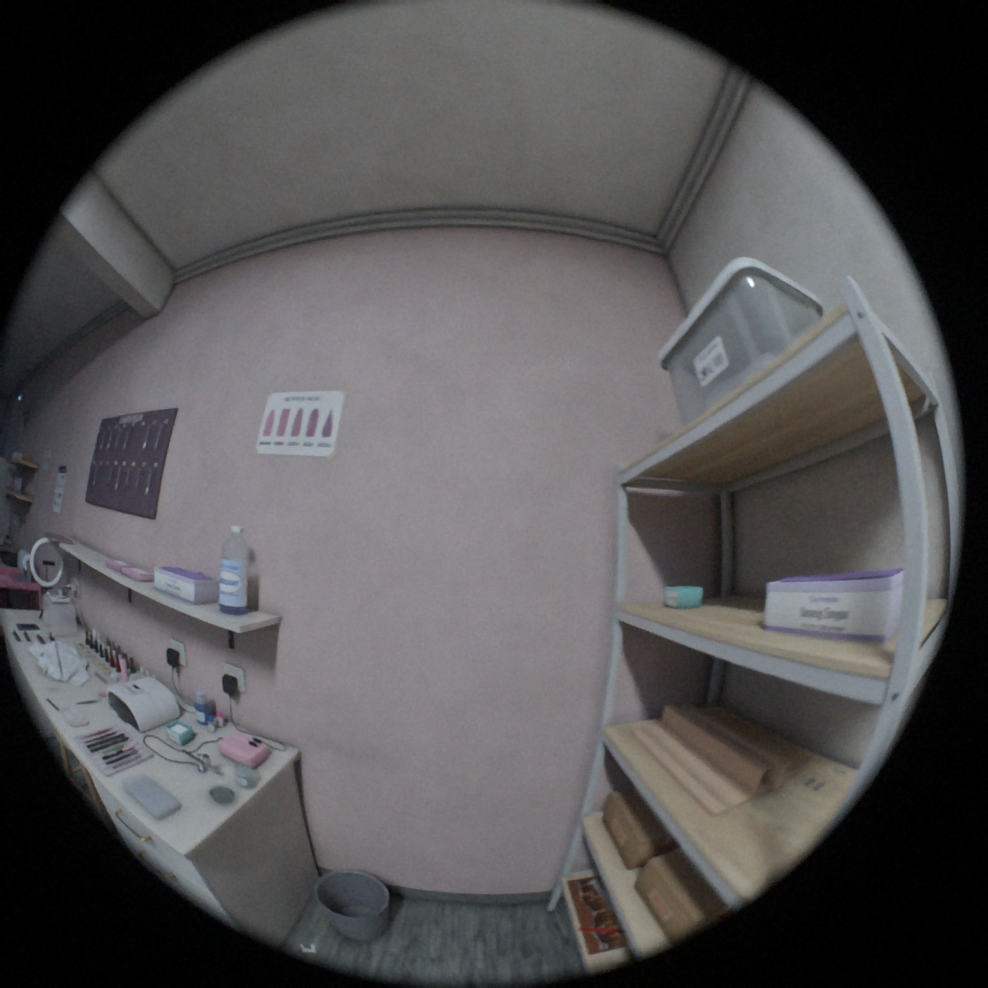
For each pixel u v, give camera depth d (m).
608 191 0.903
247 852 0.352
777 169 0.321
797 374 0.246
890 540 0.253
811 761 0.252
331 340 1.016
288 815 0.597
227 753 0.567
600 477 0.906
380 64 0.413
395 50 0.363
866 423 0.303
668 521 0.877
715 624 0.430
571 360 0.980
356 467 0.925
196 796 0.359
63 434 1.033
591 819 0.616
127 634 0.809
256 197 0.878
